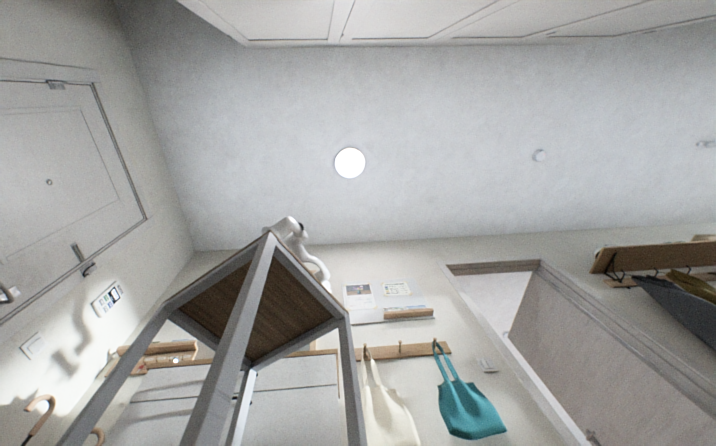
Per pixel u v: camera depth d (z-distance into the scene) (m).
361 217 2.681
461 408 1.236
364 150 2.376
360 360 1.547
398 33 1.606
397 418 1.198
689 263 2.274
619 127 2.458
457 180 2.576
